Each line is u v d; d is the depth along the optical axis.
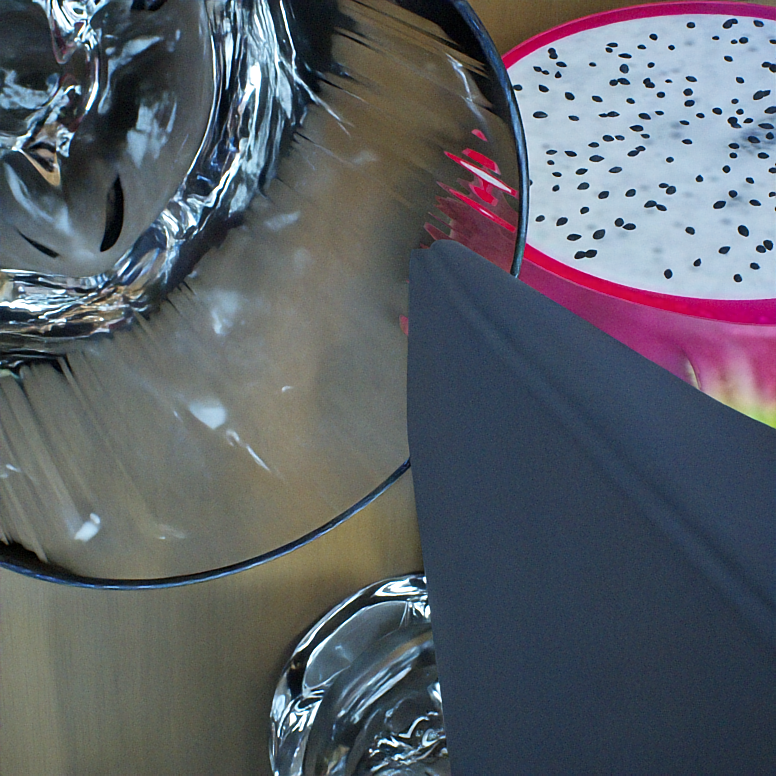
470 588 0.060
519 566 0.053
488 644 0.058
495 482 0.055
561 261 0.205
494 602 0.057
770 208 0.210
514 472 0.052
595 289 0.200
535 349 0.053
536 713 0.052
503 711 0.056
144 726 0.287
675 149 0.223
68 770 0.281
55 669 0.267
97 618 0.267
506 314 0.057
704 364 0.197
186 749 0.296
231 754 0.304
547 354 0.052
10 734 0.269
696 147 0.223
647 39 0.247
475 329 0.057
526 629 0.052
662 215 0.211
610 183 0.217
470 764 0.063
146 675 0.280
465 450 0.060
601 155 0.223
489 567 0.057
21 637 0.259
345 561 0.294
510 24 0.251
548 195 0.216
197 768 0.301
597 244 0.207
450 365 0.062
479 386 0.057
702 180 0.216
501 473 0.054
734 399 0.197
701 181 0.216
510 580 0.054
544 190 0.217
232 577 0.280
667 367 0.205
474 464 0.058
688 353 0.198
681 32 0.248
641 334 0.201
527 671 0.053
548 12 0.254
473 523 0.059
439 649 0.068
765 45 0.243
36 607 0.258
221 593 0.280
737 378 0.195
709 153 0.221
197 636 0.282
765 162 0.219
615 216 0.211
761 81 0.235
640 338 0.202
